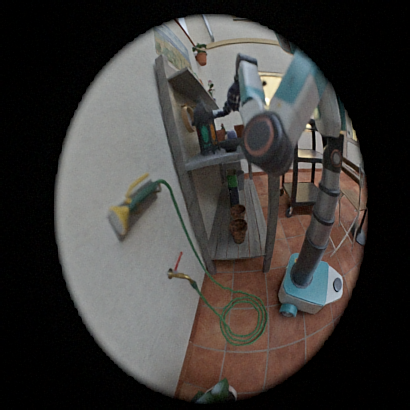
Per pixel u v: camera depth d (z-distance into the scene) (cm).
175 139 55.2
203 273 94.5
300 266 48.5
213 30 99.3
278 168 19.0
